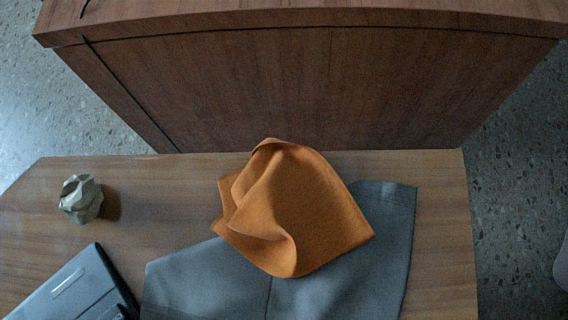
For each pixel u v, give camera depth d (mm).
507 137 1131
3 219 383
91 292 343
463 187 368
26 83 1308
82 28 432
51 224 379
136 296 351
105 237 372
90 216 365
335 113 689
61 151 1202
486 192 1080
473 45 472
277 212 339
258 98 635
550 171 1085
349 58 518
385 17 425
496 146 1124
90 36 449
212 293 338
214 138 807
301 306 337
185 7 423
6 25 1426
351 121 722
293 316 337
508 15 400
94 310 334
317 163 372
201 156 394
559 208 1045
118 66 529
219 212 374
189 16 425
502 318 957
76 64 516
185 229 371
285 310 339
